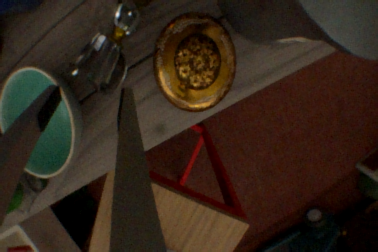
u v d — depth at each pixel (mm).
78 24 233
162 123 285
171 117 283
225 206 443
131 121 89
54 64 245
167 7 238
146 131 287
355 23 83
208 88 225
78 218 1353
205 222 409
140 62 273
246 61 266
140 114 279
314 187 1421
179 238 418
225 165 1296
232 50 219
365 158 1354
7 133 63
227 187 542
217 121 1202
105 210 384
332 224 1246
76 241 1066
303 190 1418
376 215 1528
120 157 70
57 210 1072
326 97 1201
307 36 146
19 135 64
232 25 240
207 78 199
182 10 240
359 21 82
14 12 176
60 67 248
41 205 314
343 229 1365
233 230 422
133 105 100
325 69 1141
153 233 51
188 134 1214
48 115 88
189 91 224
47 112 86
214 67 196
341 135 1300
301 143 1291
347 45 93
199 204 394
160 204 387
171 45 208
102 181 1271
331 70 1145
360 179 1414
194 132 1213
